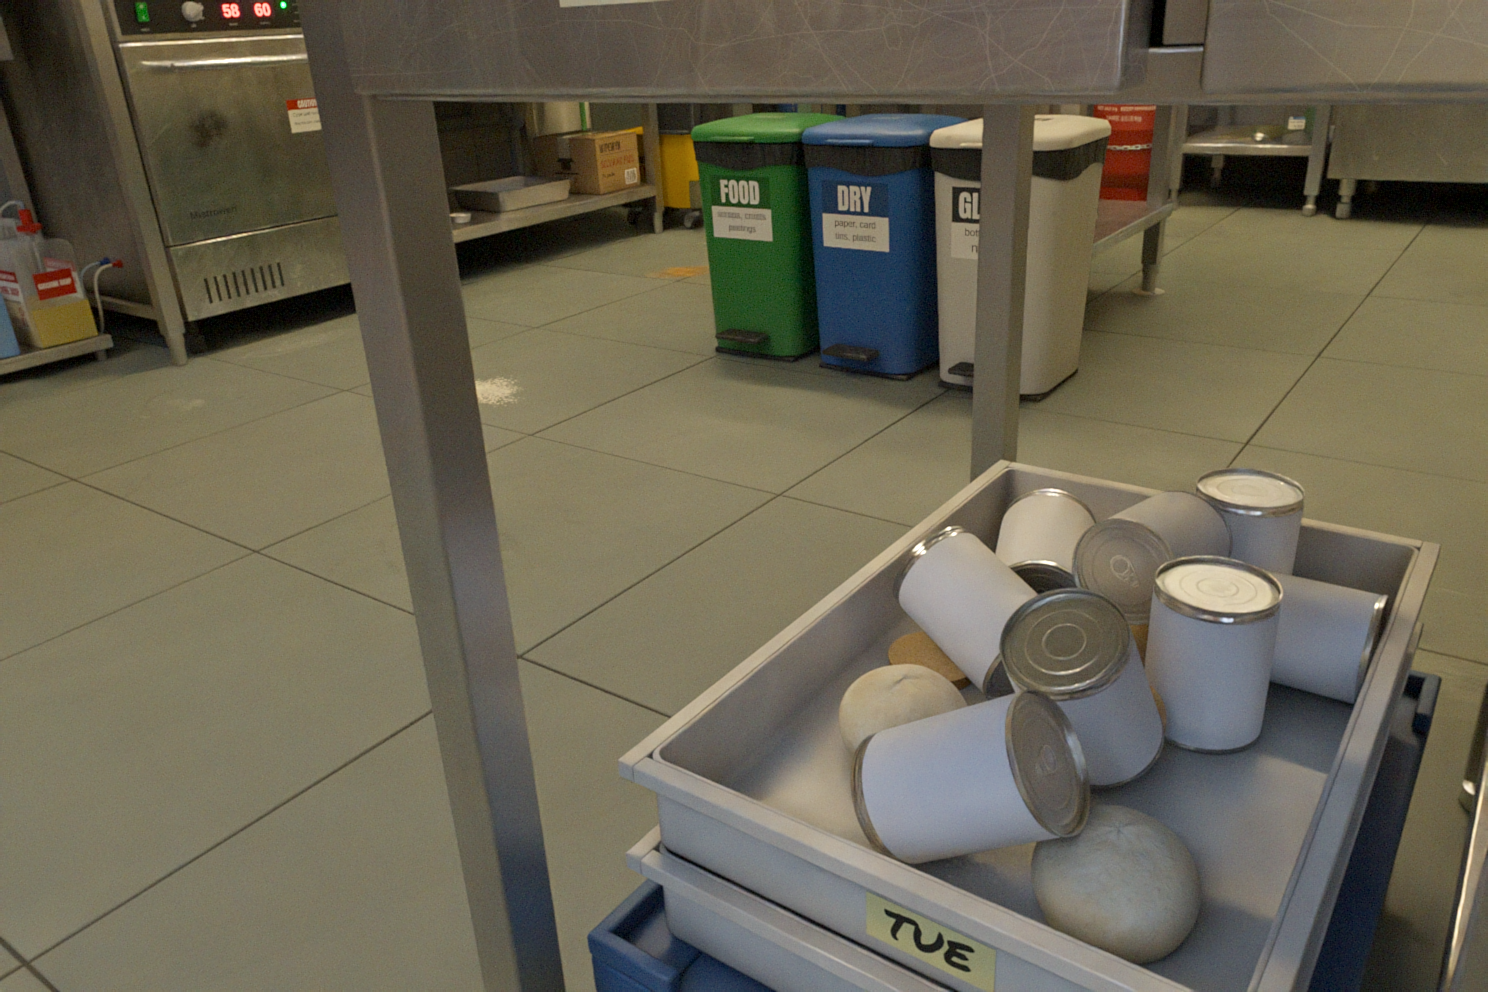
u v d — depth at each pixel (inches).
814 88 13.43
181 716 50.19
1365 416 77.26
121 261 107.08
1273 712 31.49
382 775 45.53
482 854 26.05
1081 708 26.30
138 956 37.24
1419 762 34.25
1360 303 104.14
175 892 39.92
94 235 108.44
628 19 14.67
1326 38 10.20
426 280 20.92
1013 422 46.45
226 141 102.99
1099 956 20.57
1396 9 9.83
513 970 27.16
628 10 14.62
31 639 57.40
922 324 88.67
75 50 98.45
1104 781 28.39
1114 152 157.41
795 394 87.70
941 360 86.62
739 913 25.78
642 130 149.38
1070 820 24.17
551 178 144.30
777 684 30.97
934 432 78.47
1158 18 34.63
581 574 61.03
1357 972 27.03
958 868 26.43
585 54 15.29
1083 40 11.43
